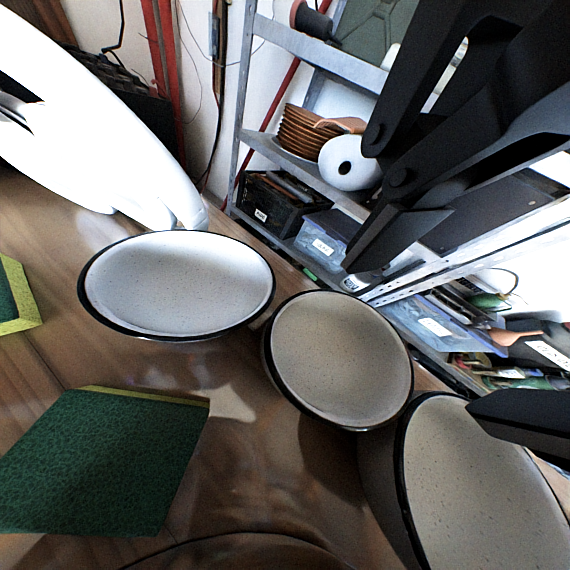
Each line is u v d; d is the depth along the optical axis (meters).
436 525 0.110
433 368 1.033
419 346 0.745
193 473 0.103
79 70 0.074
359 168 0.513
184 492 0.098
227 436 0.117
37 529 0.068
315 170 0.639
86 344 0.123
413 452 0.138
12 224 0.157
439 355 0.731
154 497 0.080
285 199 0.749
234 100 0.953
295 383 0.133
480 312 0.639
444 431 0.144
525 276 0.671
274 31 0.432
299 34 0.409
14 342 0.112
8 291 0.111
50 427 0.083
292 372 0.141
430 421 0.148
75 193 0.156
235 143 0.697
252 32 0.459
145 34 0.949
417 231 0.059
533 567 0.092
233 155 0.739
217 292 0.169
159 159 0.098
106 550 0.081
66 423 0.085
